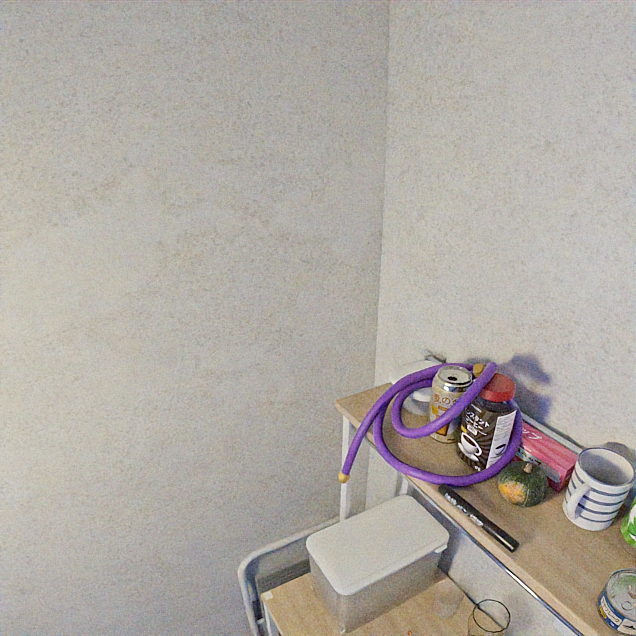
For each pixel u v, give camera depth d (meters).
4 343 0.681
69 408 0.779
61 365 0.746
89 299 0.735
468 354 0.843
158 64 0.656
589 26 0.496
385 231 0.992
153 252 0.766
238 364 0.935
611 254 0.557
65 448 0.799
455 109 0.740
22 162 0.607
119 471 0.877
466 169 0.752
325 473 1.192
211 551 1.088
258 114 0.770
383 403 0.755
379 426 0.747
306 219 0.896
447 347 0.891
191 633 1.170
